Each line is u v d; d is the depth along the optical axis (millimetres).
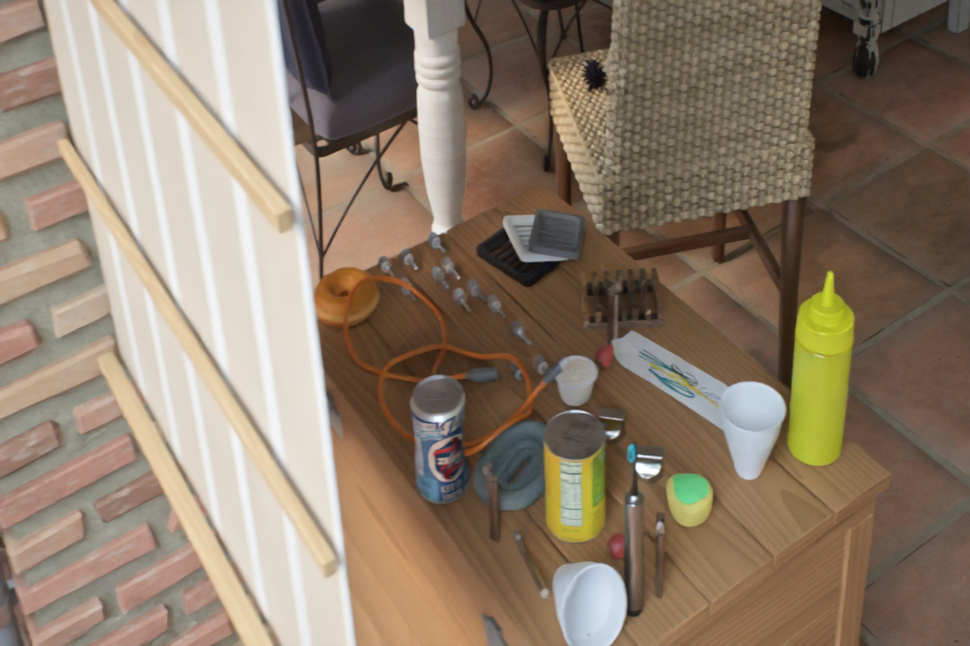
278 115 835
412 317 1830
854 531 1543
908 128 3429
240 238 1001
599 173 2374
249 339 1064
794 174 2437
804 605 1549
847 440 1575
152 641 1986
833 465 1544
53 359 1715
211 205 1052
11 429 1716
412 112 2817
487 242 1942
